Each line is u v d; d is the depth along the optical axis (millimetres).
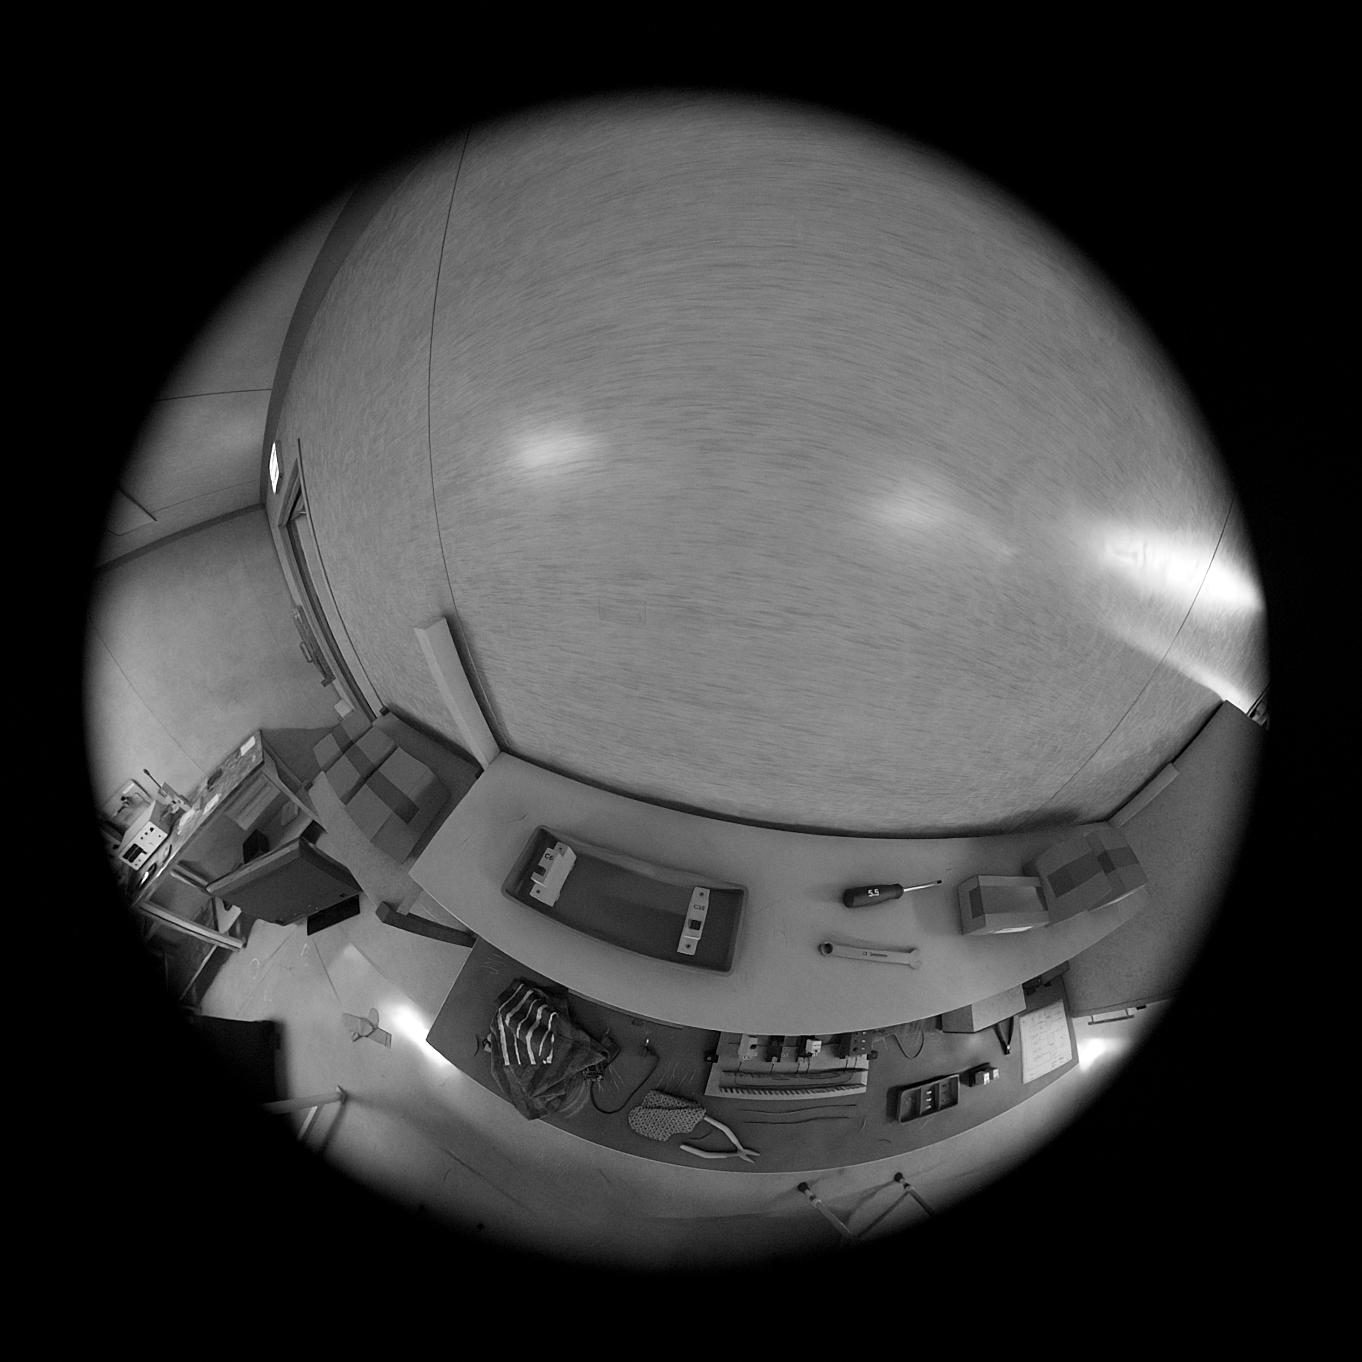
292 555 555
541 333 108
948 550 142
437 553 270
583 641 289
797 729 281
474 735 400
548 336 110
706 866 331
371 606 397
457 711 366
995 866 229
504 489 208
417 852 371
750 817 397
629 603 251
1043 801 216
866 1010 135
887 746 261
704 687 282
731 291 74
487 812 361
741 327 94
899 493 136
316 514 287
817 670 238
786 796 348
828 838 355
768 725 288
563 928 224
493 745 450
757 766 327
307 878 417
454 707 362
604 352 121
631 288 80
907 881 268
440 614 333
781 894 291
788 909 272
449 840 304
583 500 204
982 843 275
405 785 395
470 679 397
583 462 184
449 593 304
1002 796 244
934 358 60
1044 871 148
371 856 316
